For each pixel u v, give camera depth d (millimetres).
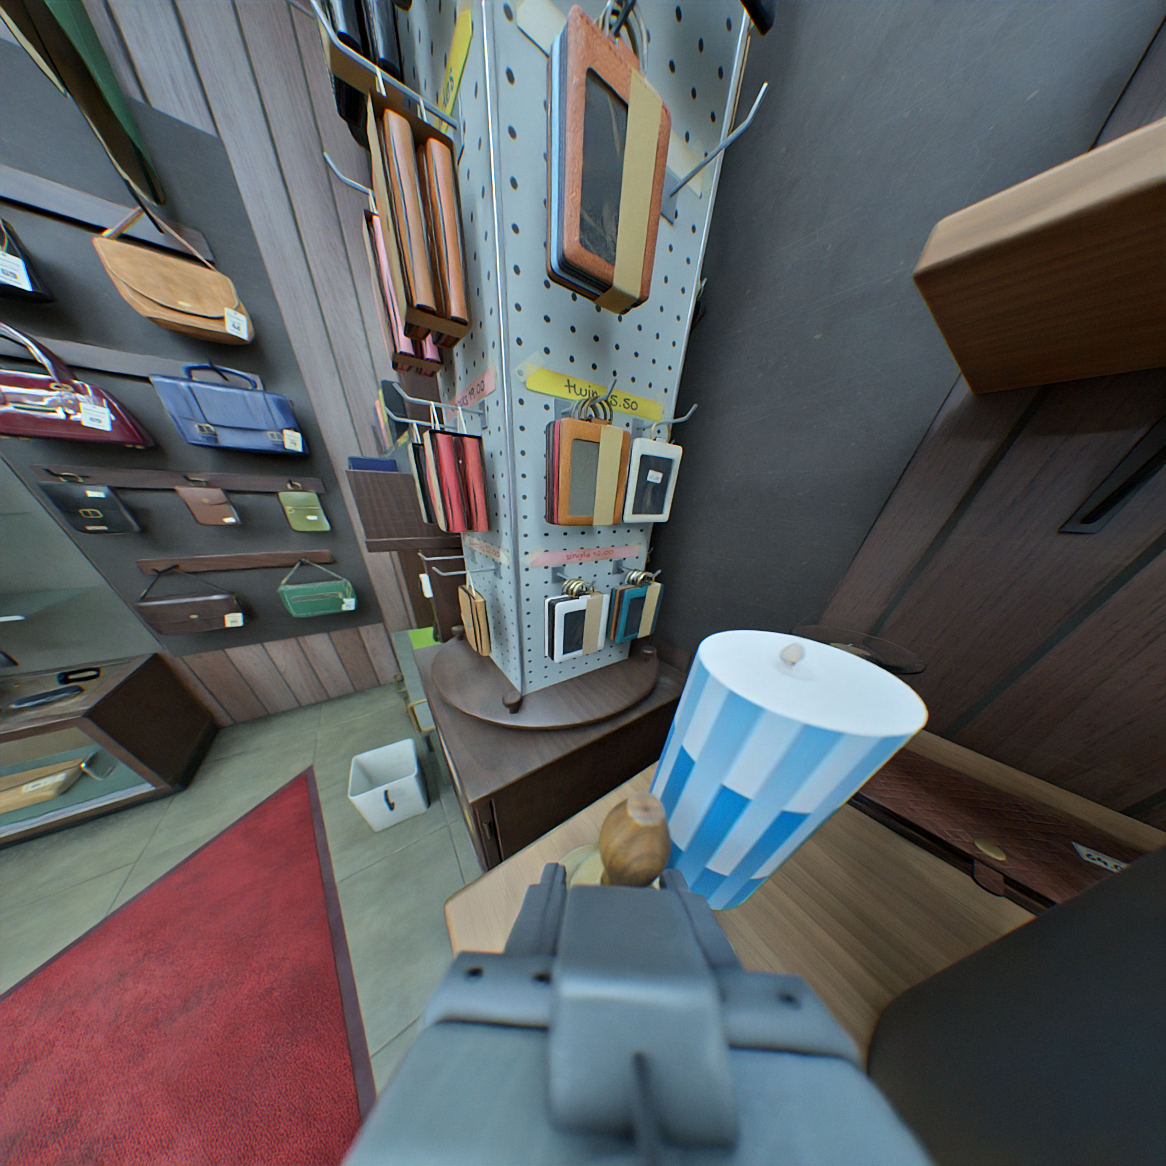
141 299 628
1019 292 127
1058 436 219
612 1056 52
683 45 208
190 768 965
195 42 595
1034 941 85
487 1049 60
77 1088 464
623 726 440
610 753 473
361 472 462
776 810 115
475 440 270
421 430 479
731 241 342
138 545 843
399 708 1303
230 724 1174
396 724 1214
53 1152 420
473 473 281
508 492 289
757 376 355
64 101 556
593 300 220
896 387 272
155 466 797
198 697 1079
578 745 398
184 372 711
